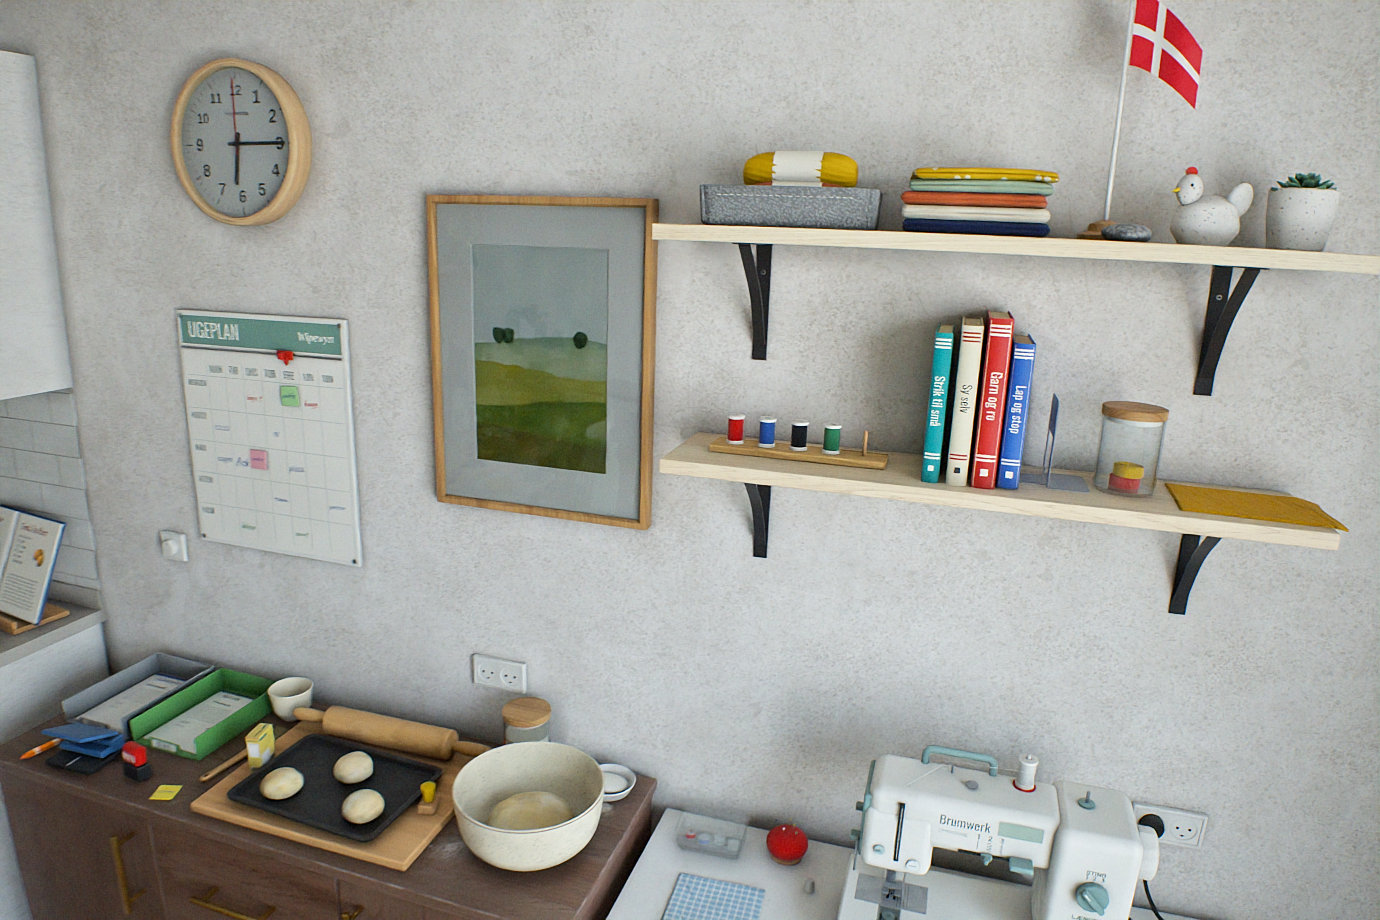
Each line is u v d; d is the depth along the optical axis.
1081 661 1.398
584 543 1.622
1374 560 1.234
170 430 1.868
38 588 1.941
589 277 1.481
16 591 1.967
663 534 1.569
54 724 1.754
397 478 1.714
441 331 1.588
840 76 1.303
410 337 1.631
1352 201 1.143
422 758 1.677
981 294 1.316
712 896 1.453
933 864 1.561
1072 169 1.239
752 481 1.282
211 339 1.760
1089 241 1.075
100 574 2.043
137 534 1.973
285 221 1.656
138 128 1.711
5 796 1.668
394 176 1.564
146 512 1.947
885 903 1.344
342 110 1.565
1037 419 1.333
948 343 1.184
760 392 1.455
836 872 1.521
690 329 1.466
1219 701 1.347
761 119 1.352
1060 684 1.417
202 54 1.627
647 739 1.681
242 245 1.699
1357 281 1.163
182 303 1.778
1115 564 1.348
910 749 1.523
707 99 1.370
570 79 1.427
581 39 1.406
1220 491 1.230
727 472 1.290
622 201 1.420
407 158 1.548
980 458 1.207
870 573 1.470
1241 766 1.359
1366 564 1.239
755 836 1.609
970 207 1.130
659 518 1.564
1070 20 1.195
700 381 1.482
